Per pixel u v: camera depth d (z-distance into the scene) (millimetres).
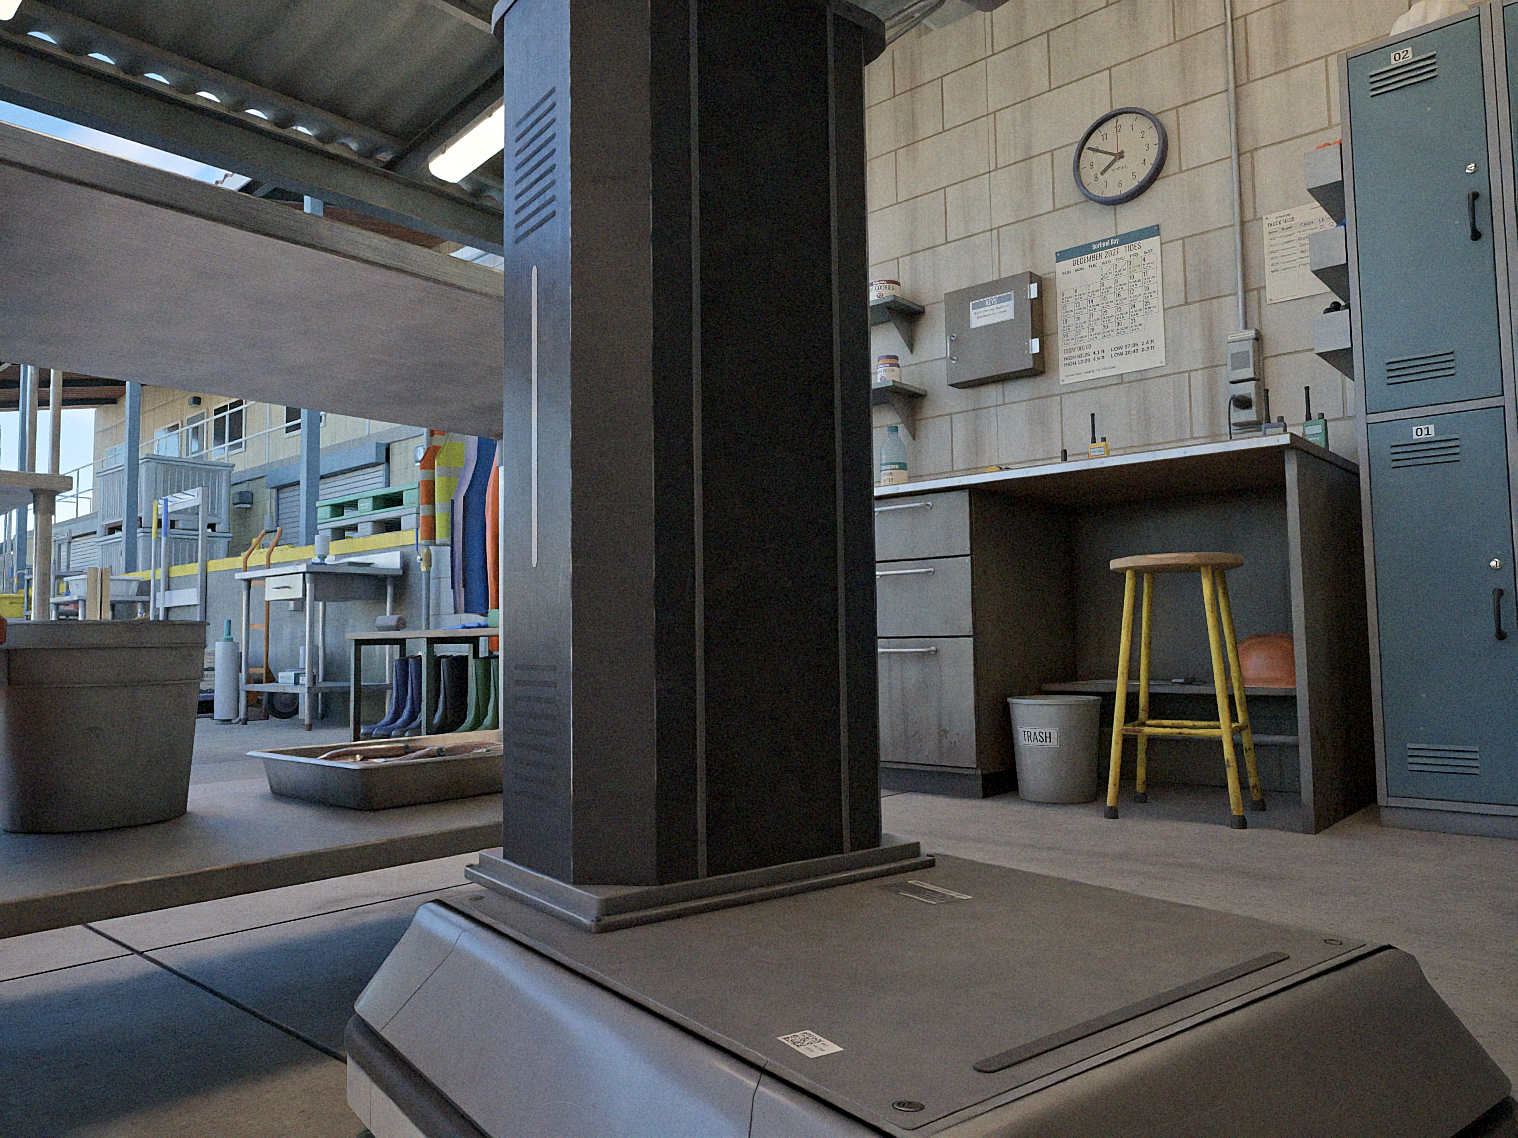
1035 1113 391
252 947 1539
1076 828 2399
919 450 3742
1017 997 506
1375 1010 535
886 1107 389
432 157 4358
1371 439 2397
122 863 1013
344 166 4399
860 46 823
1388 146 2398
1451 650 2278
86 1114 992
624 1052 485
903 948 589
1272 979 527
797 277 768
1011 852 2141
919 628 2951
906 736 2965
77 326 1312
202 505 7932
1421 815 2311
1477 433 2263
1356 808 2560
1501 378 2239
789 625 743
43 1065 1111
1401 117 2383
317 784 1383
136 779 1225
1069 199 3400
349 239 1097
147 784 1236
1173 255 3168
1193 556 2459
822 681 758
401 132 4570
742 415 729
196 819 1269
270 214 1036
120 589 8482
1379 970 555
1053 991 513
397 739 1656
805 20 789
